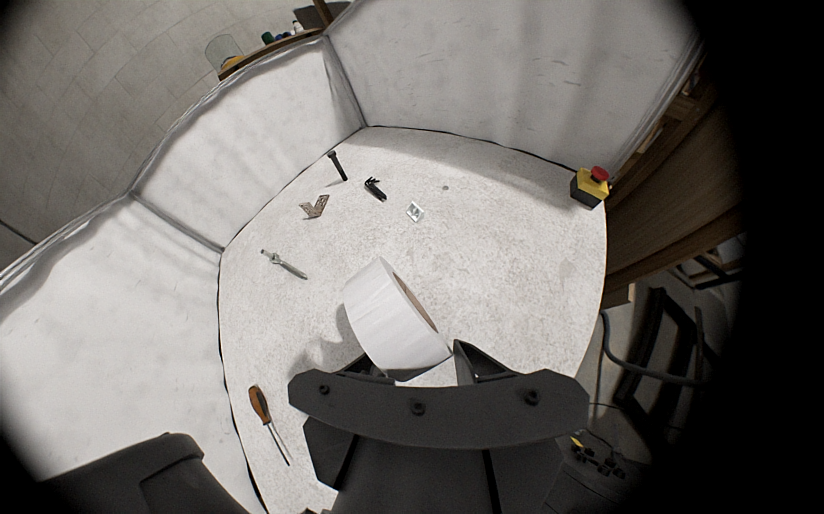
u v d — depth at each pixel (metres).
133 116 0.318
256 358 0.253
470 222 0.249
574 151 0.122
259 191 0.679
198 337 0.274
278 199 0.689
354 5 0.224
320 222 0.447
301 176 0.728
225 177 0.542
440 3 0.125
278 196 0.711
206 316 0.349
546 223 0.155
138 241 0.253
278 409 0.161
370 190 0.421
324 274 0.332
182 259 0.418
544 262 0.132
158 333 0.175
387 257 0.293
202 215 0.546
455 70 0.257
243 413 0.158
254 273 0.443
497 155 0.296
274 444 0.105
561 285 0.096
